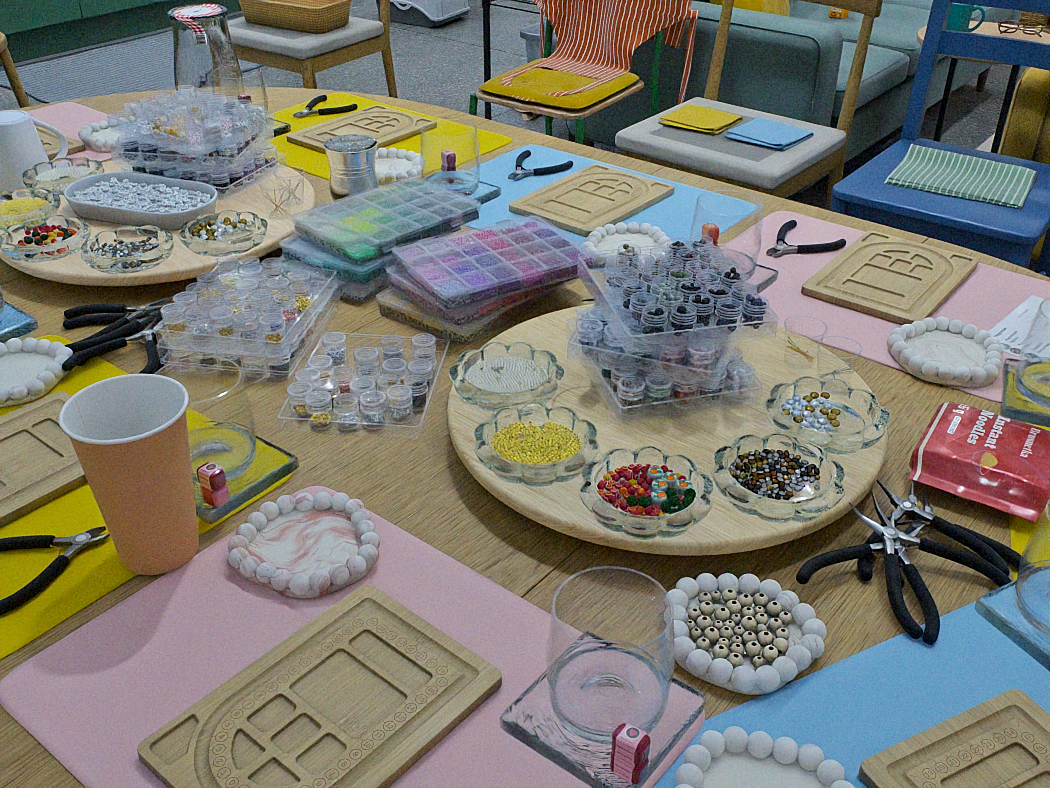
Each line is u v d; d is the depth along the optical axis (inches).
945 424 36.63
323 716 26.99
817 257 50.63
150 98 71.24
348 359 42.67
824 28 111.22
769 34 112.77
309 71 128.30
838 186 88.99
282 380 41.32
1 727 27.21
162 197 51.27
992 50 92.41
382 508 34.71
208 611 30.66
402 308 45.06
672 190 57.00
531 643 29.64
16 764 26.25
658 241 50.89
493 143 63.86
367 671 28.40
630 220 54.26
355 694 27.74
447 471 36.40
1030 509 33.85
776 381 38.68
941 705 27.82
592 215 53.80
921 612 30.75
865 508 34.76
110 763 26.23
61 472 35.72
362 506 33.79
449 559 32.56
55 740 26.82
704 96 110.46
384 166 59.84
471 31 201.70
